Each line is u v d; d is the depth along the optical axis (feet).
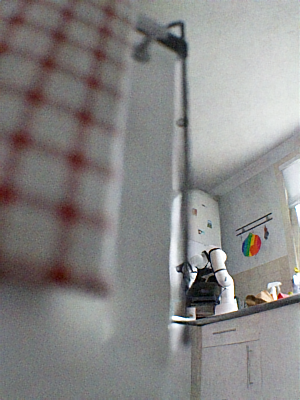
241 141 9.207
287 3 5.552
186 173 0.952
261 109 8.091
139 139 1.076
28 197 0.550
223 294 7.265
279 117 8.276
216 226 10.310
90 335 0.728
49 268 0.520
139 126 1.102
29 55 0.692
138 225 0.932
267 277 8.443
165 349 0.814
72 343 0.697
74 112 0.694
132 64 1.229
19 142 0.588
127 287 0.833
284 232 8.459
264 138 9.026
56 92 0.688
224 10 5.853
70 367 0.671
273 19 5.901
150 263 0.901
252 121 8.489
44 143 0.616
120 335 0.767
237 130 8.831
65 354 0.678
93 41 0.837
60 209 0.578
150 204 0.987
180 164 10.296
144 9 5.946
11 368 0.605
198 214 10.089
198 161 10.119
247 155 9.727
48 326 0.685
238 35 6.321
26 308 0.676
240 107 8.094
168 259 0.940
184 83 1.151
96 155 0.683
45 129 0.631
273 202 9.127
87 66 0.781
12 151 0.573
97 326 0.746
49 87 0.683
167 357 0.807
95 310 0.761
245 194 10.253
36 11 0.764
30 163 0.581
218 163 10.149
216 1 5.699
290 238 8.147
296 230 8.122
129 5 1.025
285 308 5.425
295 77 7.106
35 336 0.661
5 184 0.539
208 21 6.100
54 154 0.619
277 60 6.760
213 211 10.519
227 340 6.320
